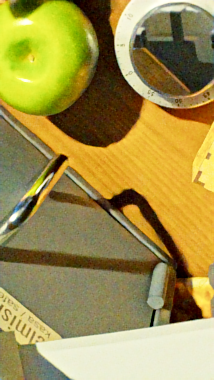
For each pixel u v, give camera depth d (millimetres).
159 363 66
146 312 335
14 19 293
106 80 363
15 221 254
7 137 360
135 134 376
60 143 389
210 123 362
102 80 364
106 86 365
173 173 382
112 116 373
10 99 316
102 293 316
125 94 365
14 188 325
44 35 292
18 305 259
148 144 377
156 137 373
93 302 304
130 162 385
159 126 370
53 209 340
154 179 387
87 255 332
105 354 70
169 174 383
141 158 382
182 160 377
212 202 386
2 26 296
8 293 260
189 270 413
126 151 382
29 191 263
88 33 305
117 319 309
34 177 329
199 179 335
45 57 299
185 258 409
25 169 349
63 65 298
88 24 309
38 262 294
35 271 287
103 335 77
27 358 71
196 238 400
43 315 267
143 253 384
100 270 331
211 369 63
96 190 397
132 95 364
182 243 404
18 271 277
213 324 75
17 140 366
